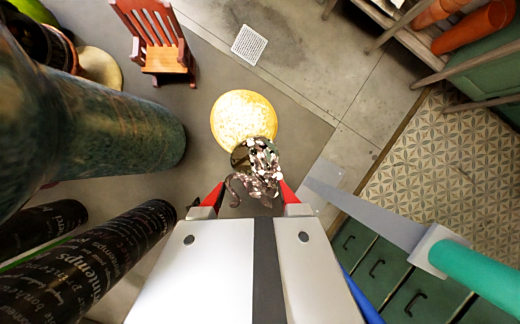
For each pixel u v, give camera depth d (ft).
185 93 0.665
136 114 0.418
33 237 0.536
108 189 0.707
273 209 0.778
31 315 0.256
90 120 0.297
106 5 0.596
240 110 0.553
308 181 3.556
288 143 0.730
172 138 0.566
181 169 0.715
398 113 3.684
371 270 2.640
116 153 0.368
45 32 0.427
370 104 3.604
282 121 0.712
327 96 3.508
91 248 0.381
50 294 0.285
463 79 2.929
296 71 3.378
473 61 2.562
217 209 0.384
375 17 2.808
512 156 4.079
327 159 3.745
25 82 0.164
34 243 0.545
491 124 3.893
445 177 4.042
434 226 1.145
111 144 0.347
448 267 1.041
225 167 0.727
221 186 0.433
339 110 3.577
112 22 0.606
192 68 0.626
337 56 3.387
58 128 0.221
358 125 3.664
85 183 0.696
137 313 0.170
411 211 4.134
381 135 3.742
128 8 0.449
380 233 1.526
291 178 0.758
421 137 3.820
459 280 0.999
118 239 0.442
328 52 3.361
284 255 0.218
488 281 0.871
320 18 3.245
